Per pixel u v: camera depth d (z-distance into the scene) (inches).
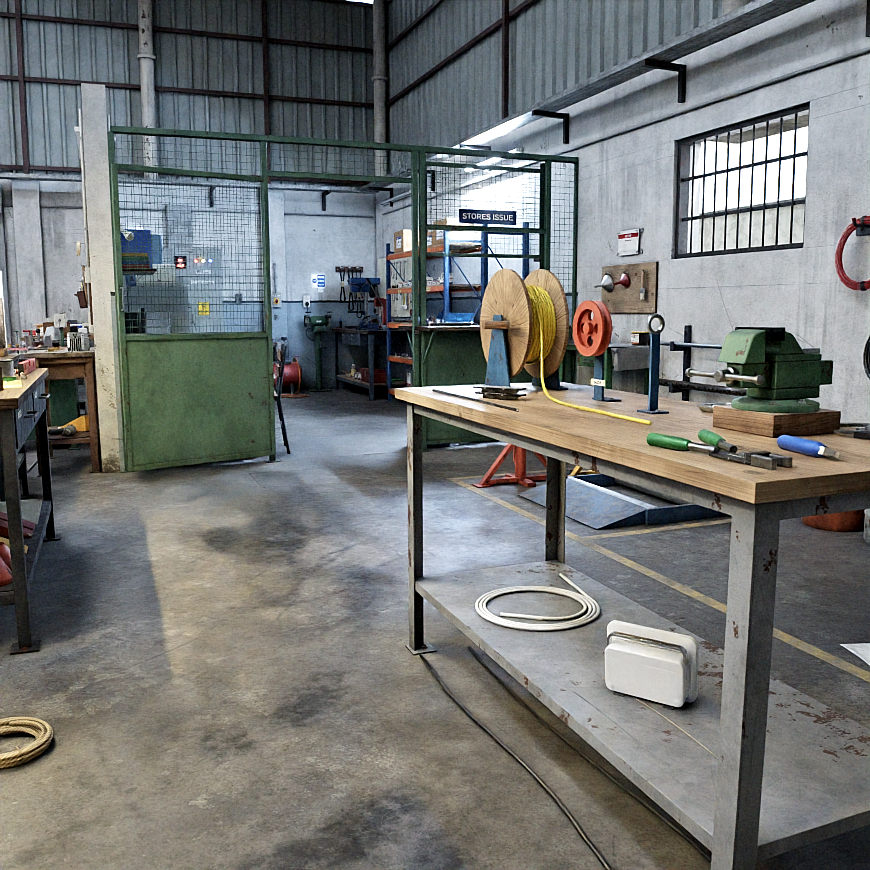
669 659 70.74
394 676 100.14
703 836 54.76
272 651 107.58
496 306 102.62
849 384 173.80
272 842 68.42
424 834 69.52
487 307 105.04
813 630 113.30
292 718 89.73
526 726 87.83
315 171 460.77
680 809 56.98
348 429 309.06
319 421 331.72
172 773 78.77
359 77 462.61
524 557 148.33
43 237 406.03
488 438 268.71
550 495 113.47
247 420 235.48
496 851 67.22
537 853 66.92
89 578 137.02
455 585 104.40
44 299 405.70
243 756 81.93
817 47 175.64
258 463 240.86
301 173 235.94
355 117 464.82
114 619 118.68
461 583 105.16
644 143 234.42
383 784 77.04
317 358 455.07
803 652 106.02
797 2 170.22
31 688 96.54
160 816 71.90
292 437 290.10
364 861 66.03
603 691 74.99
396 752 82.72
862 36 164.89
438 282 343.65
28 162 408.26
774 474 48.94
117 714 90.42
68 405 263.03
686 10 229.62
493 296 103.25
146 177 420.67
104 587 132.55
